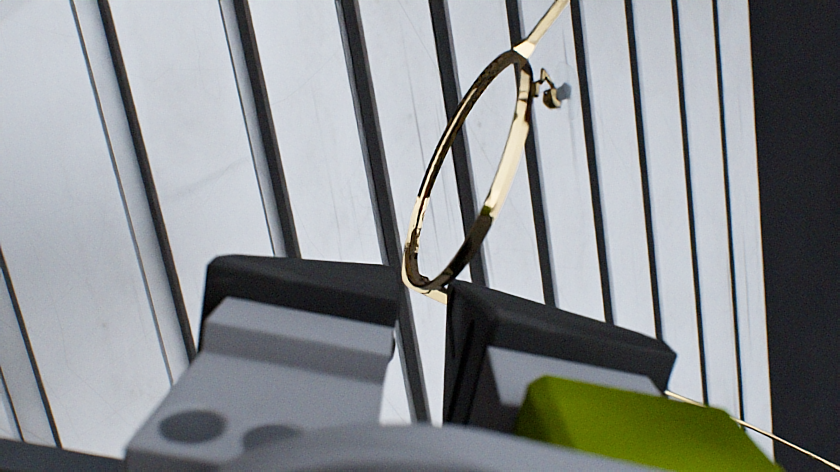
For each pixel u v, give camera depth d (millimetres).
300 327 73
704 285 390
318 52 224
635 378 79
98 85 194
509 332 78
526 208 292
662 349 80
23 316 176
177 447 53
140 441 53
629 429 54
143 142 192
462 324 103
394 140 246
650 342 82
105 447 191
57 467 67
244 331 70
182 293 201
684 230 373
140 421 196
